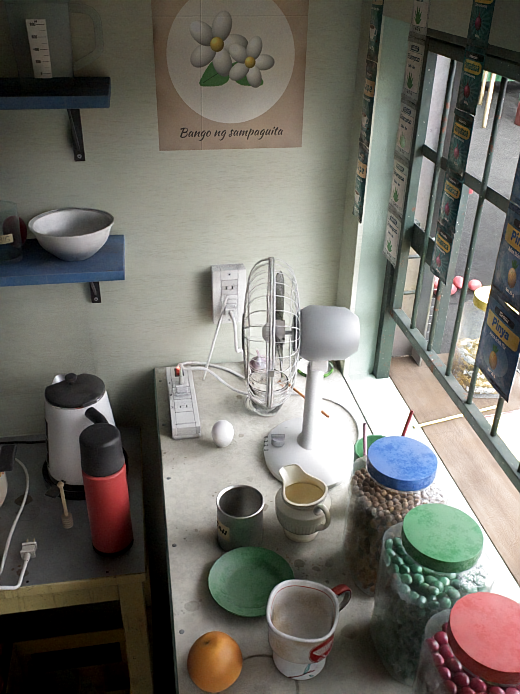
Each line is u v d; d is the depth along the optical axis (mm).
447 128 1322
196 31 1198
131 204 1337
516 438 1323
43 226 1264
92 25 1167
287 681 878
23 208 1305
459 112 777
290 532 1091
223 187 1352
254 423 1355
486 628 702
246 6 1191
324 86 1285
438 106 1301
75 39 1173
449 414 1393
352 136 1332
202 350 1536
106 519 1202
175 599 986
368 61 1063
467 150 766
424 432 1342
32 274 1189
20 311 1412
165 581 1899
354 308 1431
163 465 1240
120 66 1207
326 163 1363
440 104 1300
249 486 1079
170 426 1341
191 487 1191
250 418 1369
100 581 1219
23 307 1409
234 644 861
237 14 1196
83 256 1229
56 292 1404
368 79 1060
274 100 1281
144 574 1229
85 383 1354
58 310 1426
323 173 1372
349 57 1266
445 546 798
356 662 904
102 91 1084
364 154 1111
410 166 1242
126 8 1162
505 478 1226
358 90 1277
